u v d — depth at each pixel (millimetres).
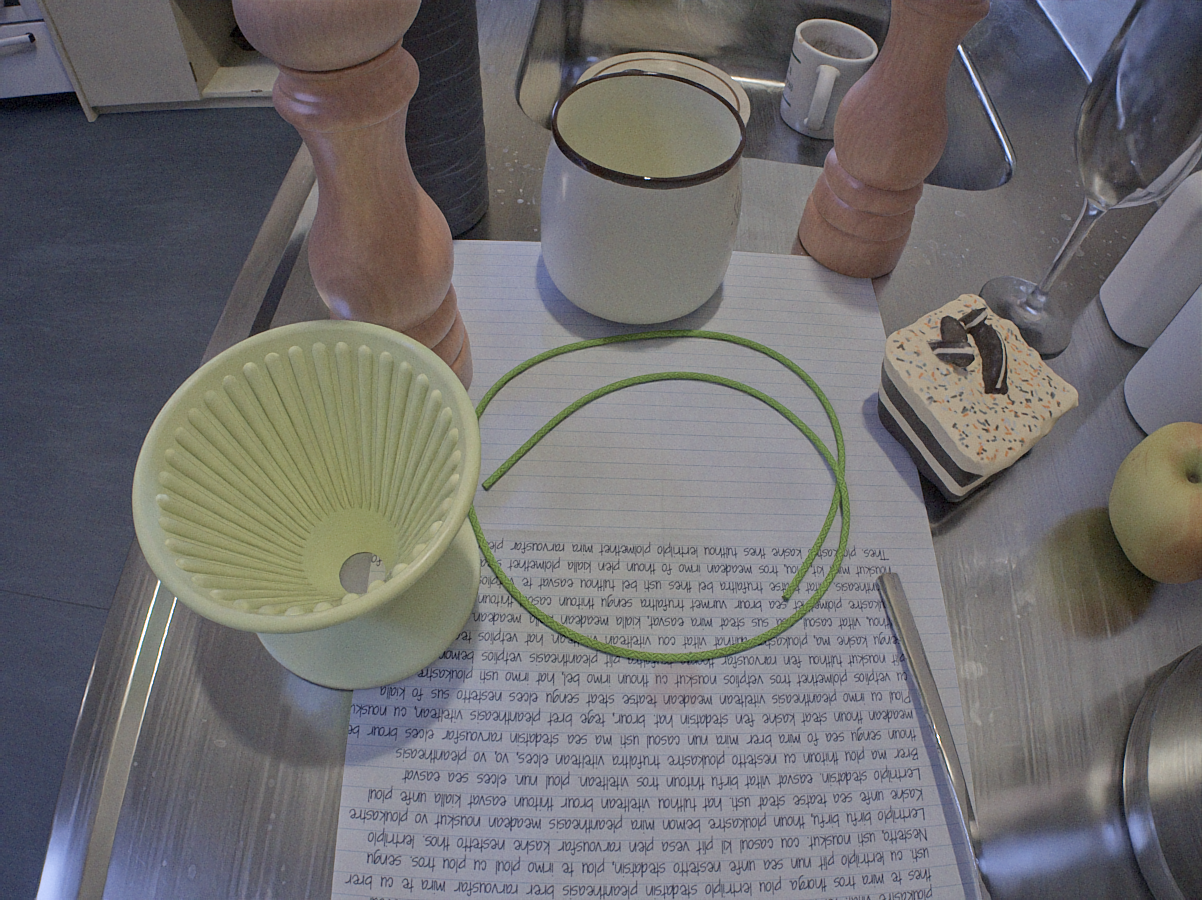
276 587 259
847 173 377
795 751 286
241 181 1746
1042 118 524
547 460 346
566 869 261
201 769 269
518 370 367
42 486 1305
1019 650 310
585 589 316
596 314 379
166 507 234
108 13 1607
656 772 280
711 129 362
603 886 258
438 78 331
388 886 254
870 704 296
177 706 280
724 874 262
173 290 1560
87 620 1183
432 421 264
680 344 383
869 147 350
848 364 383
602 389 363
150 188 1731
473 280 399
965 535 337
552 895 256
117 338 1489
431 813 268
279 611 222
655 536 330
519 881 258
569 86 761
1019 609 320
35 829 1000
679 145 387
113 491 1310
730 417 363
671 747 285
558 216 346
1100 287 430
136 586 299
